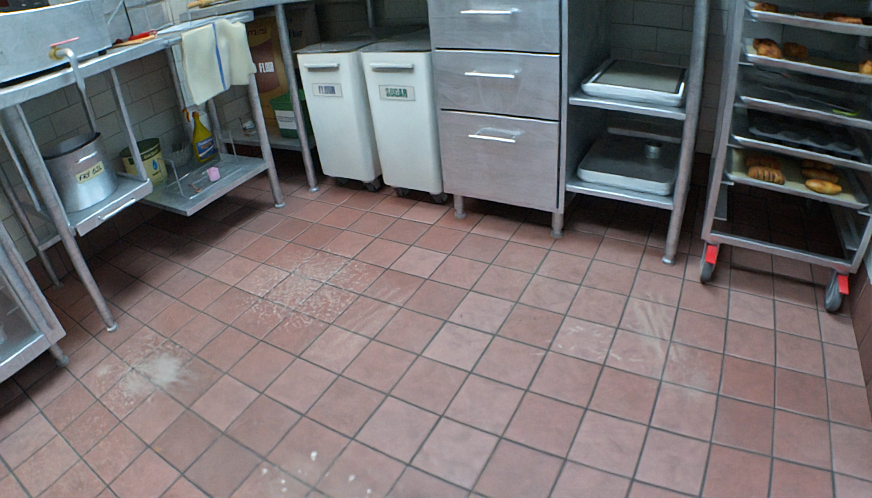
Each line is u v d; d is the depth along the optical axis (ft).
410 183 6.514
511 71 4.860
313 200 7.197
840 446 3.075
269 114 7.985
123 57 4.235
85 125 5.824
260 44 7.251
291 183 7.772
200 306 5.220
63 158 4.283
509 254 5.658
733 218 5.987
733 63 3.738
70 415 3.853
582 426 3.640
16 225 5.197
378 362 4.381
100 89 5.891
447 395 4.017
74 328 4.974
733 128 4.350
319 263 5.777
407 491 3.288
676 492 3.059
